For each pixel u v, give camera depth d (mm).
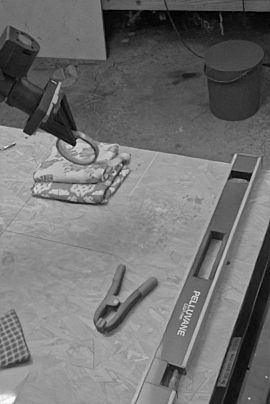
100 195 1252
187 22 3827
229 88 2789
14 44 895
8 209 1309
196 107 3091
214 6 3221
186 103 3134
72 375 970
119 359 978
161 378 909
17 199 1330
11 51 902
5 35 905
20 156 1452
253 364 961
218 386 961
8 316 1061
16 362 993
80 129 3112
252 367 957
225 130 2903
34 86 973
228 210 1157
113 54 3666
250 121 2925
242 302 1025
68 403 933
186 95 3191
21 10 3639
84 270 1138
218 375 930
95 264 1145
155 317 1029
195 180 1281
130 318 1036
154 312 1038
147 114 3116
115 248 1168
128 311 1041
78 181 1294
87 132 3081
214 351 961
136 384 939
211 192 1244
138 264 1127
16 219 1280
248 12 3794
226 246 1087
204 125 2962
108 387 943
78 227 1230
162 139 2931
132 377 949
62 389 953
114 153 1350
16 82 964
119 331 1020
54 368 985
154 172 1323
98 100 3296
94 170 1285
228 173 1237
